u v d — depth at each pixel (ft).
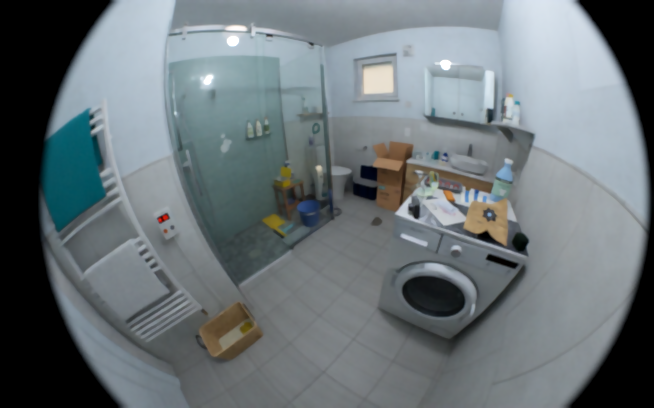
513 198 2.449
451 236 1.858
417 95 5.801
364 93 7.515
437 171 5.439
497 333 1.200
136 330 0.820
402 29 4.597
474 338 1.720
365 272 4.636
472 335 1.857
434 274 2.046
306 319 3.358
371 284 4.249
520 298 1.132
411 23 3.975
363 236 6.076
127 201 1.014
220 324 2.568
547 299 0.644
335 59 7.110
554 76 0.651
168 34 0.946
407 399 1.545
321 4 3.040
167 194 1.651
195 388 1.106
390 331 3.007
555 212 0.947
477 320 2.033
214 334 2.402
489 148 4.834
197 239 2.184
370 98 7.412
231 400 1.238
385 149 7.490
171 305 1.553
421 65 5.066
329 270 4.752
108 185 0.694
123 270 0.870
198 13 1.586
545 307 0.618
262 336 2.830
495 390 0.474
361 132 8.205
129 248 1.003
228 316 2.765
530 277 1.114
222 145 2.967
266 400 1.485
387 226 6.527
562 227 0.766
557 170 0.967
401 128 6.871
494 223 1.836
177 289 1.858
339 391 1.852
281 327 3.111
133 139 1.006
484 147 4.956
